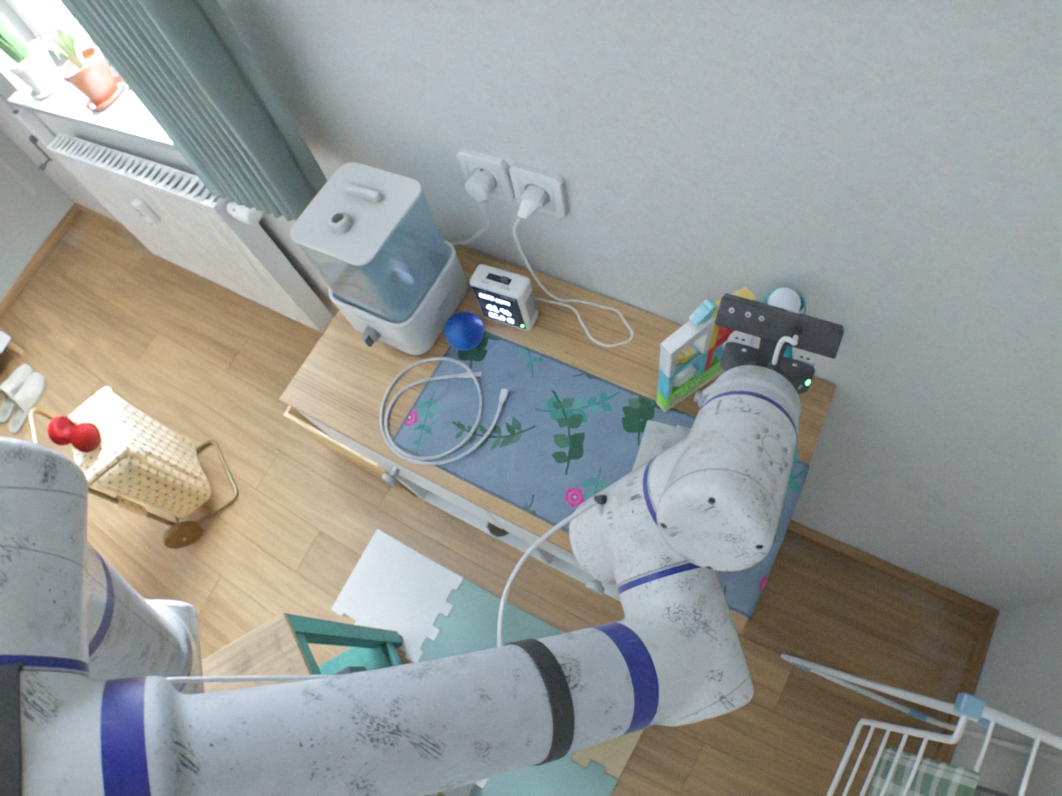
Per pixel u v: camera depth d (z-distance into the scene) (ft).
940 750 4.218
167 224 5.451
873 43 1.425
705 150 2.094
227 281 6.201
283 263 5.207
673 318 3.213
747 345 2.275
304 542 5.769
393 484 3.409
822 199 2.009
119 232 8.074
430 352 3.351
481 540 5.546
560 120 2.318
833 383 2.967
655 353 3.157
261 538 5.846
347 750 1.197
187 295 7.307
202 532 5.878
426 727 1.294
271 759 1.120
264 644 3.359
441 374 3.281
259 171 2.978
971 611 4.632
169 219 5.233
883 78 1.498
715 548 1.628
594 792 4.527
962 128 1.485
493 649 1.573
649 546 1.884
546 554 4.824
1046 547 3.181
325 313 6.001
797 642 4.798
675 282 2.916
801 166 1.934
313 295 5.734
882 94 1.543
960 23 1.242
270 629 3.391
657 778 4.532
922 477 3.294
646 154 2.260
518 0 1.880
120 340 7.204
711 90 1.851
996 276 1.850
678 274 2.846
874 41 1.419
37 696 0.962
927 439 2.937
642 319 3.248
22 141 6.756
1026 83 1.265
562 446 3.020
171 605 2.761
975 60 1.299
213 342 6.927
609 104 2.122
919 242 1.929
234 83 2.488
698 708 1.670
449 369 3.286
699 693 1.679
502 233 3.305
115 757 0.952
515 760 1.395
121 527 6.119
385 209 2.699
